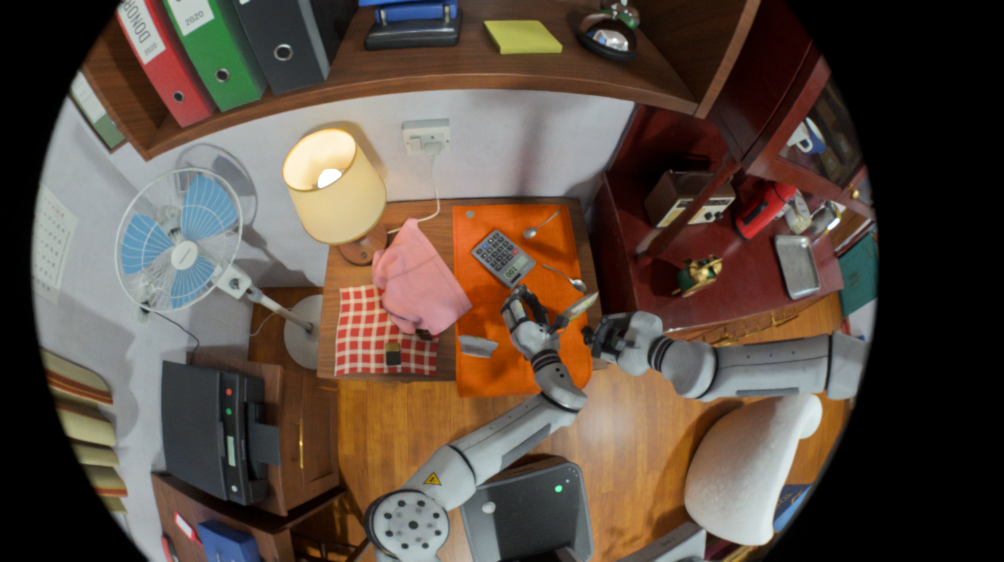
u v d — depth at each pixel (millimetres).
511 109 661
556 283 845
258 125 638
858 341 113
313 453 1024
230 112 309
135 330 717
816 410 587
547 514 962
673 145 680
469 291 845
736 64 258
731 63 218
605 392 1382
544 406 499
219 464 589
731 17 168
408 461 1296
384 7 320
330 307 839
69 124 287
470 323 812
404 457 1304
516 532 938
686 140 654
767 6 131
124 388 594
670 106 312
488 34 338
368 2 270
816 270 642
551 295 833
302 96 309
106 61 149
